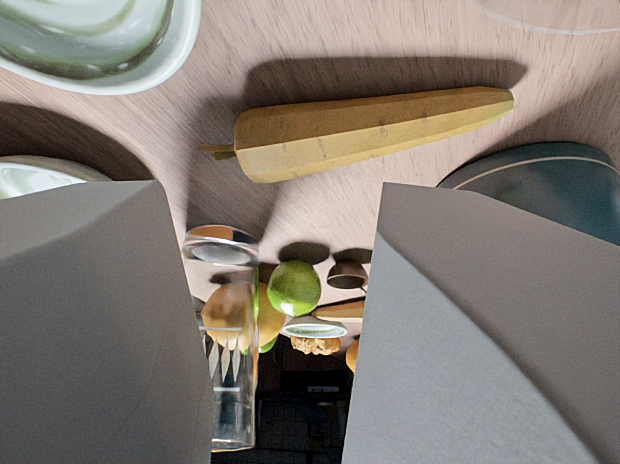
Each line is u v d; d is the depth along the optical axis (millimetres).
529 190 163
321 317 452
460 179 190
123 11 113
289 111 146
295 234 273
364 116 140
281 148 143
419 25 124
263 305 335
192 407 64
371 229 263
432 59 135
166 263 53
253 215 248
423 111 139
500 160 177
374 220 250
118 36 118
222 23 125
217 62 139
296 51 134
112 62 122
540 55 133
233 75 144
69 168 176
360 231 266
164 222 53
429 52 133
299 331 531
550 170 165
